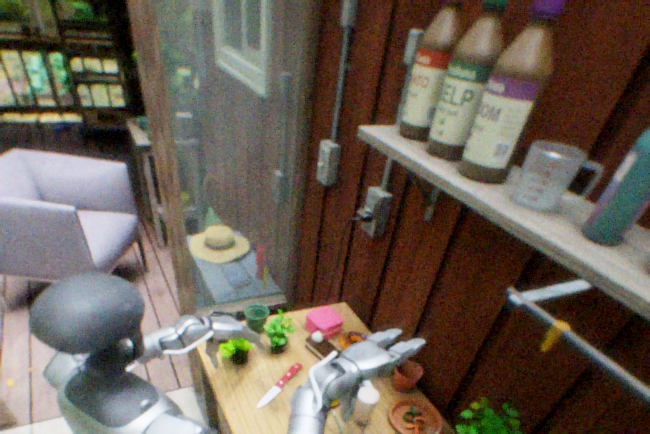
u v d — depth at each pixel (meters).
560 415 0.833
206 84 2.394
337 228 1.437
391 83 1.017
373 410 1.026
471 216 0.897
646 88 0.569
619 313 0.674
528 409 0.889
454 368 1.071
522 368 0.876
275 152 1.753
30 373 2.156
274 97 1.628
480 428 0.877
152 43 1.102
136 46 1.113
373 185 1.189
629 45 0.574
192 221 3.524
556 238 0.549
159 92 1.184
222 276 2.123
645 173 0.480
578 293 0.727
